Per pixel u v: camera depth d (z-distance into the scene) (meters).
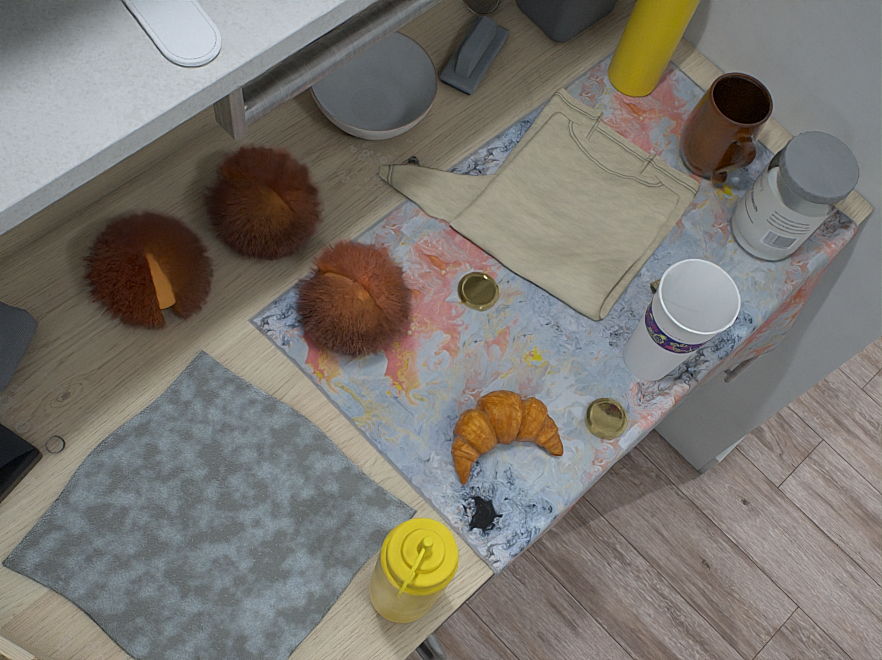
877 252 1.326
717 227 1.222
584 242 1.169
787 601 2.035
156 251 0.993
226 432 1.025
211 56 0.609
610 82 1.276
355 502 1.020
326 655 0.966
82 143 0.579
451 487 1.047
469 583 1.015
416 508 1.034
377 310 1.007
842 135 1.241
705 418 1.940
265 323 1.079
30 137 0.575
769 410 1.758
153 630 0.943
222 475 1.009
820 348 1.542
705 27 1.291
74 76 0.594
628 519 2.042
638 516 2.048
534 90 1.253
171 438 1.013
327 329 1.014
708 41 1.302
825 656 2.007
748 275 1.205
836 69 1.184
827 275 1.424
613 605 1.972
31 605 0.939
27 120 0.579
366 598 0.992
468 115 1.223
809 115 1.259
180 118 0.614
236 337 1.069
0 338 0.971
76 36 0.604
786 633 2.011
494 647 1.904
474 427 1.025
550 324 1.136
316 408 1.055
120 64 0.603
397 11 0.734
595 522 2.028
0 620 0.930
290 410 1.044
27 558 0.948
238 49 0.621
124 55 0.605
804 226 1.127
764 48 1.243
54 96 0.587
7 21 0.600
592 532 2.019
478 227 1.145
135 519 0.979
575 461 1.080
